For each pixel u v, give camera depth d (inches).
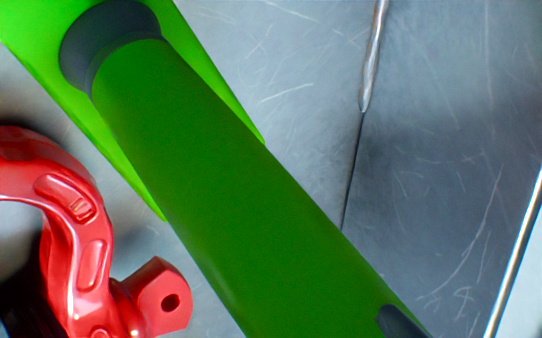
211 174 7.33
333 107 16.45
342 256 6.74
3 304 15.43
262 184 7.18
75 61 8.82
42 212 14.30
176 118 7.77
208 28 14.19
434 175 15.64
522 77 13.43
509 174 14.17
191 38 9.57
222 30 14.34
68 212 13.51
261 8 14.45
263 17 14.57
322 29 15.28
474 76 14.24
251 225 6.96
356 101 16.63
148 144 7.81
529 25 13.07
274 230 6.88
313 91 15.99
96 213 13.71
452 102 14.80
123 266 16.24
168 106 7.88
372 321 6.33
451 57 14.55
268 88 15.46
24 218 14.61
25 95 13.34
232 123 7.77
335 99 16.36
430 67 15.02
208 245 7.12
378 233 17.44
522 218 14.18
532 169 13.74
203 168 7.39
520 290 17.66
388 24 15.61
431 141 15.48
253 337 6.80
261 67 15.13
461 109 14.67
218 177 7.29
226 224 7.05
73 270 14.03
